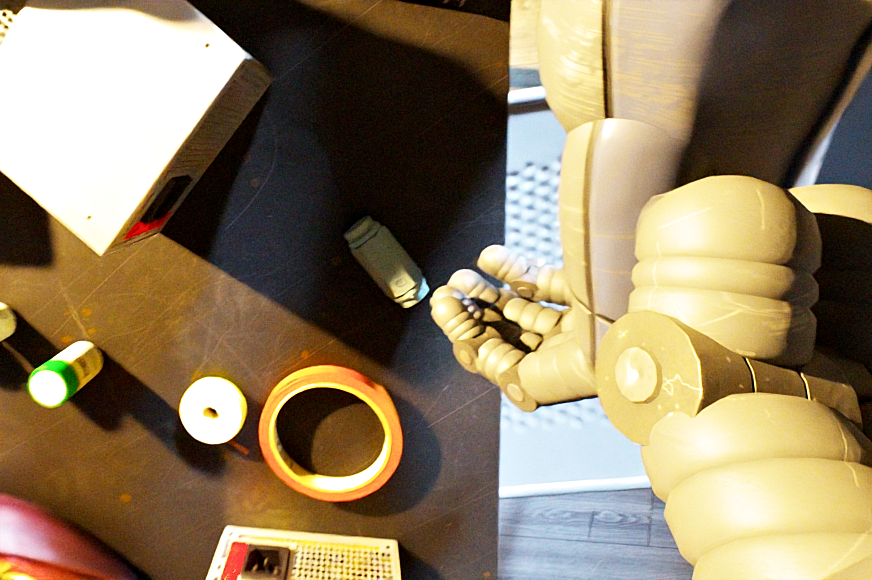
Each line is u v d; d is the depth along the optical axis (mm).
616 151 75
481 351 145
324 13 240
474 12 228
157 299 291
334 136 252
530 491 525
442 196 249
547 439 531
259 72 220
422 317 264
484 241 250
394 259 238
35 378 270
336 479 294
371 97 244
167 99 198
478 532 286
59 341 310
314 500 301
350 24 239
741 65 63
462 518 286
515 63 887
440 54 235
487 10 227
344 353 277
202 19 189
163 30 192
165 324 294
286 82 250
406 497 289
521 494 525
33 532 310
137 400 309
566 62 77
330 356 279
